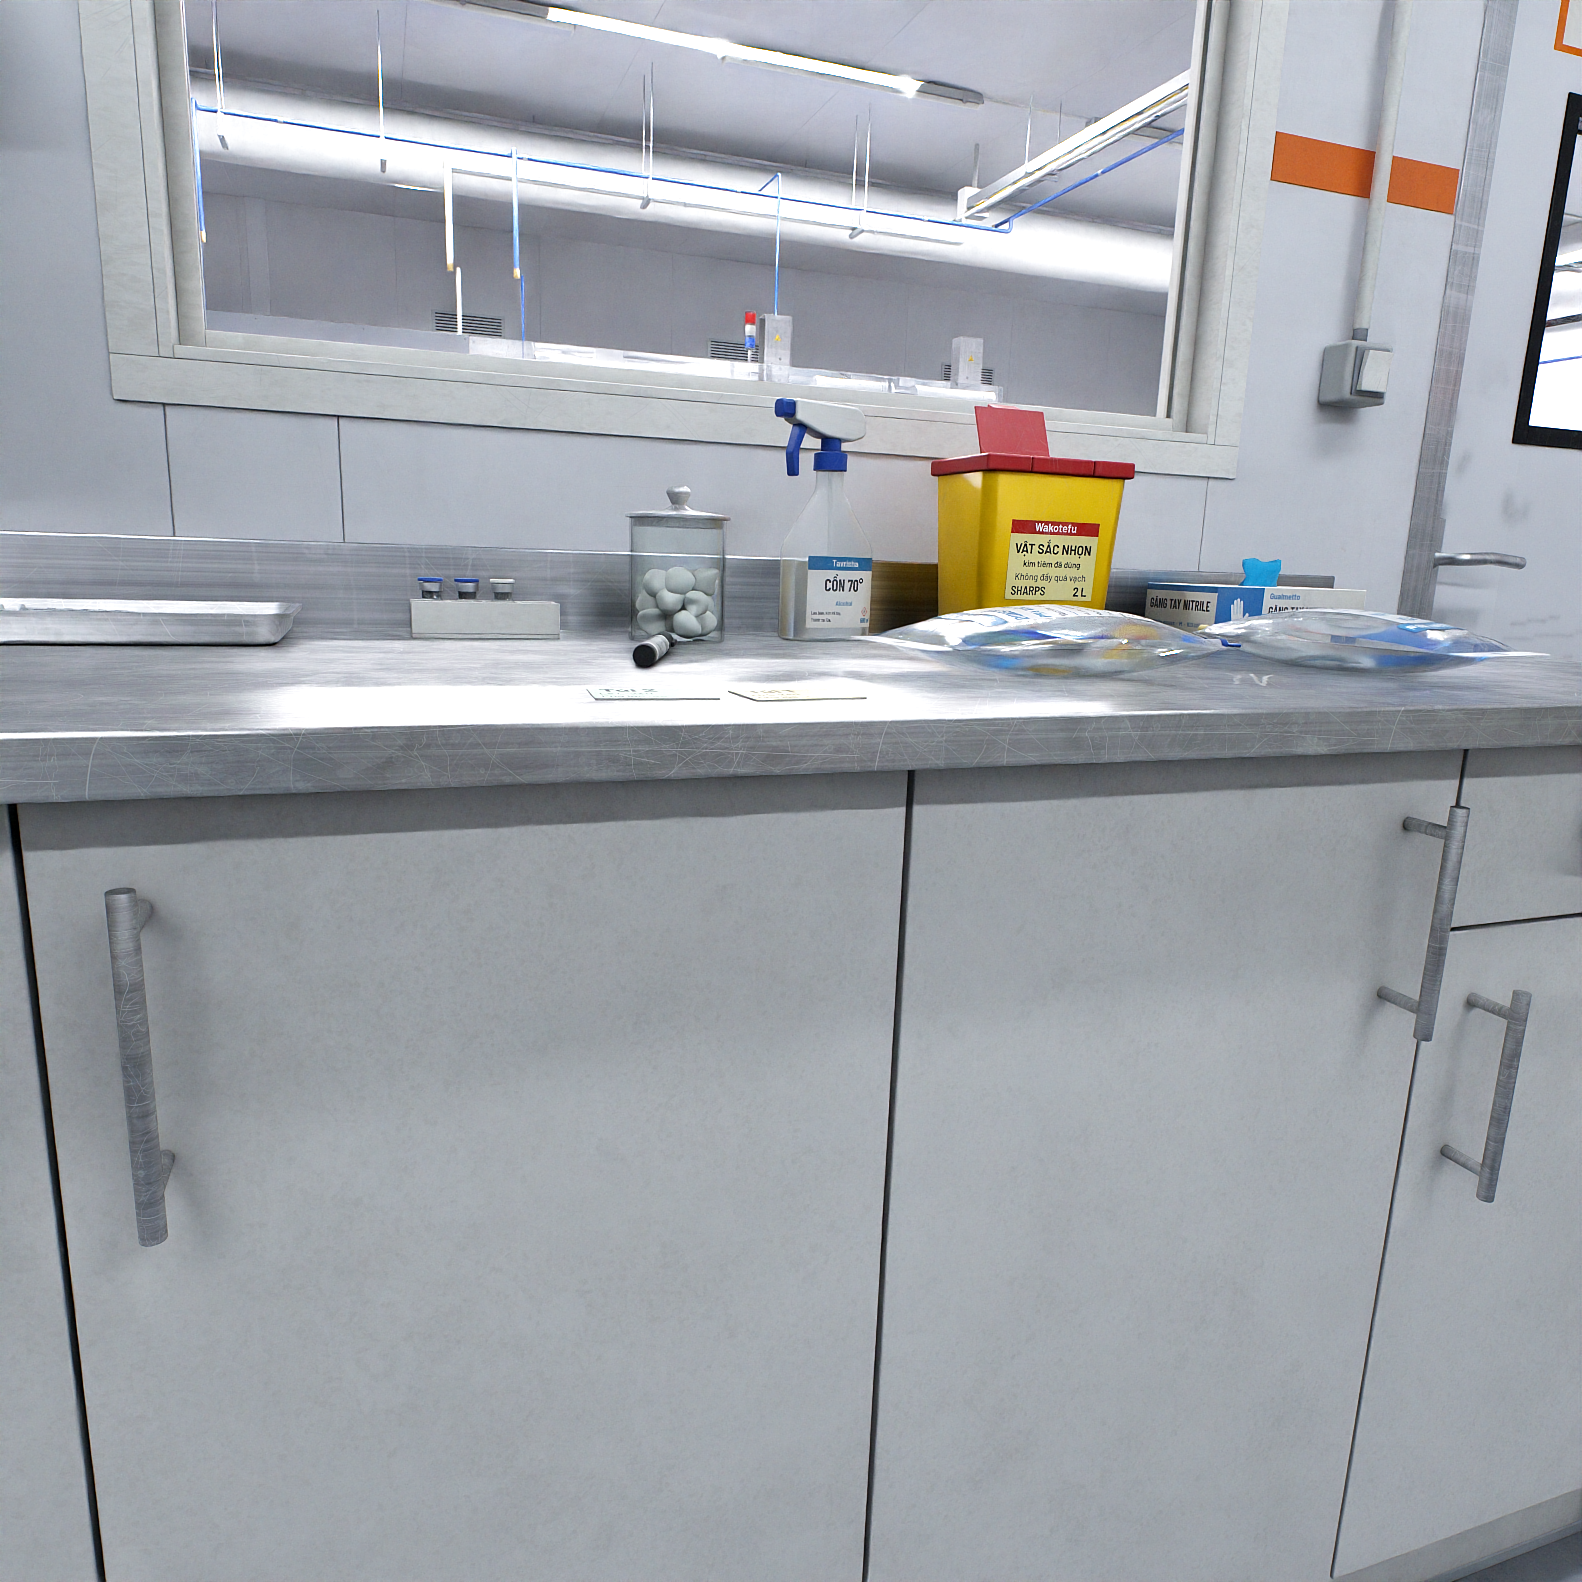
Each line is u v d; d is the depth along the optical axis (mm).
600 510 1176
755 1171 657
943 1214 713
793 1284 684
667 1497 684
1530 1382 979
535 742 520
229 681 629
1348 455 1502
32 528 1006
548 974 588
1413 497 1557
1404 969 814
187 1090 537
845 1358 710
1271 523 1482
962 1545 780
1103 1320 782
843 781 624
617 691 634
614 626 1142
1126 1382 803
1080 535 1115
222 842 519
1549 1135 915
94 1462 558
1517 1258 935
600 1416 655
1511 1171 907
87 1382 549
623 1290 643
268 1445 588
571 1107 608
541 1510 655
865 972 655
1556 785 830
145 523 1036
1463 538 1693
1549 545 1758
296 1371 585
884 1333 716
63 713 498
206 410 1034
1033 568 1106
